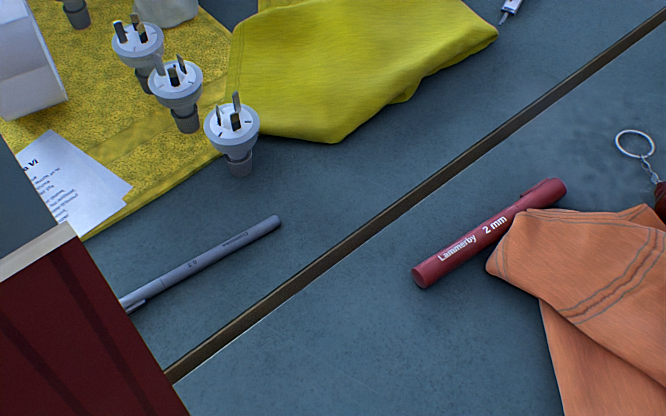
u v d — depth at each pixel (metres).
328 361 0.431
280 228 0.487
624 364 0.419
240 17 0.616
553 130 0.539
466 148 0.529
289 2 0.617
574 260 0.451
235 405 0.415
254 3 0.627
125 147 0.524
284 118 0.531
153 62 0.518
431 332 0.442
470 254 0.462
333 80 0.549
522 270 0.445
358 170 0.517
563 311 0.428
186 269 0.459
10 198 0.136
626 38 0.607
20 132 0.533
